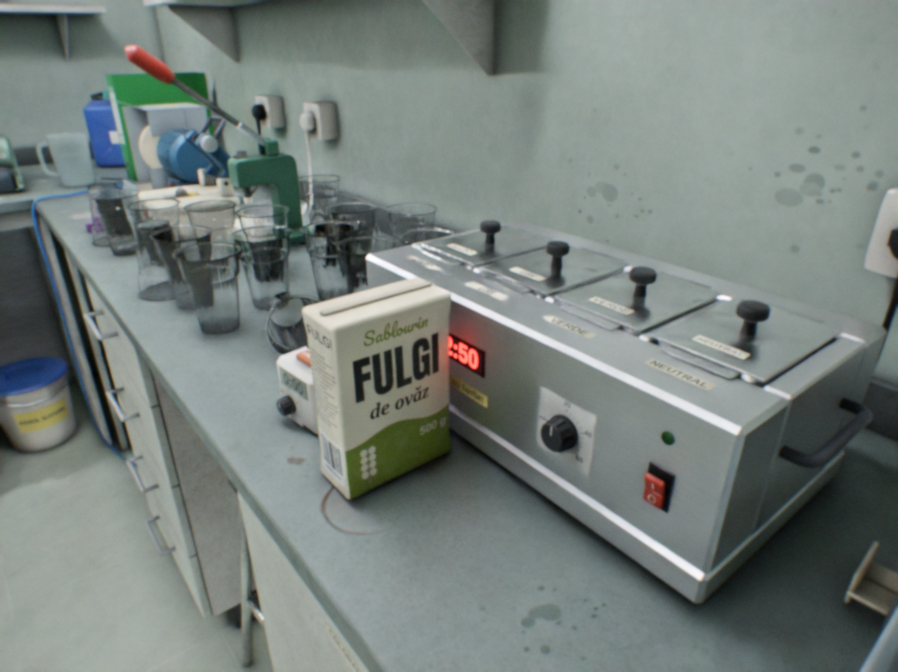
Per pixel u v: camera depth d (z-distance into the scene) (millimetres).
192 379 793
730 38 707
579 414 504
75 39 2190
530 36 936
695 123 768
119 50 2286
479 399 612
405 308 542
